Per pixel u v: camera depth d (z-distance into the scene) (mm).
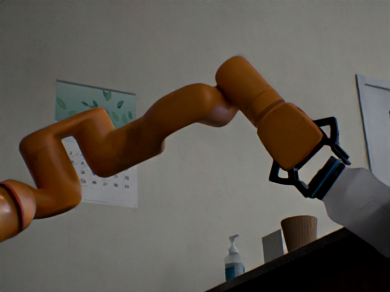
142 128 1511
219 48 3073
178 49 2974
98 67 2772
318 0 3452
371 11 3594
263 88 1428
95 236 2520
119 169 1567
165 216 2670
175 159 2778
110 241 2538
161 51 2932
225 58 3068
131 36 2893
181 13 3050
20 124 2546
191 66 2973
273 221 2877
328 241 1884
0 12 2670
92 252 2494
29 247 2403
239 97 1439
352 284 2061
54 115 2617
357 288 2041
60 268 2424
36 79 2637
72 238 2480
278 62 3195
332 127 1385
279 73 3174
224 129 2932
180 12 3049
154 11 2990
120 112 2744
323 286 2174
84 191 2562
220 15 3143
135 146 1524
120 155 1540
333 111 3236
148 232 2616
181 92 1439
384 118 3361
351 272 2072
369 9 3593
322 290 2176
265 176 2939
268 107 1418
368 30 3534
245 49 3136
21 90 2594
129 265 2538
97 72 2762
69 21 2789
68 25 2780
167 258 2613
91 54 2779
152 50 2914
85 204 2546
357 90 3351
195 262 2657
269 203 2900
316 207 2999
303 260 2006
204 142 2866
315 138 1380
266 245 2332
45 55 2689
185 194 2742
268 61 3171
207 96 1419
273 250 2298
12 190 1336
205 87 1428
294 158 1392
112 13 2892
